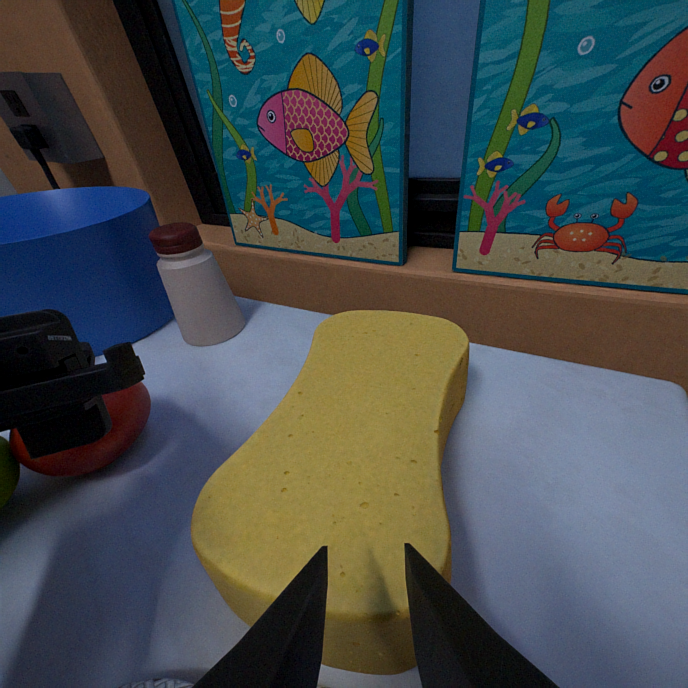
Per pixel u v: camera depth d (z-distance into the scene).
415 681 0.158
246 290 0.663
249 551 0.149
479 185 0.412
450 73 0.434
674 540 0.192
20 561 0.215
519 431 0.248
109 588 0.198
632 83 0.330
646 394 0.266
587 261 0.401
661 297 0.384
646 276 0.386
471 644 0.070
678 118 0.328
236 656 0.069
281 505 0.163
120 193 0.432
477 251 0.445
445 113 0.456
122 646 0.178
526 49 0.348
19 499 0.246
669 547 0.190
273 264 0.595
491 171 0.401
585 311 0.418
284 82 0.458
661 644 0.163
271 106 0.479
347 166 0.468
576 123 0.355
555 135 0.365
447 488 0.219
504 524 0.201
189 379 0.324
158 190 0.651
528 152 0.379
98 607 0.192
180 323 0.355
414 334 0.257
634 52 0.322
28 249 0.295
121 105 0.586
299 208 0.529
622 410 0.256
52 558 0.214
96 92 0.561
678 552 0.188
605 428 0.246
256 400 0.294
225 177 0.564
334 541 0.149
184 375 0.329
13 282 0.303
